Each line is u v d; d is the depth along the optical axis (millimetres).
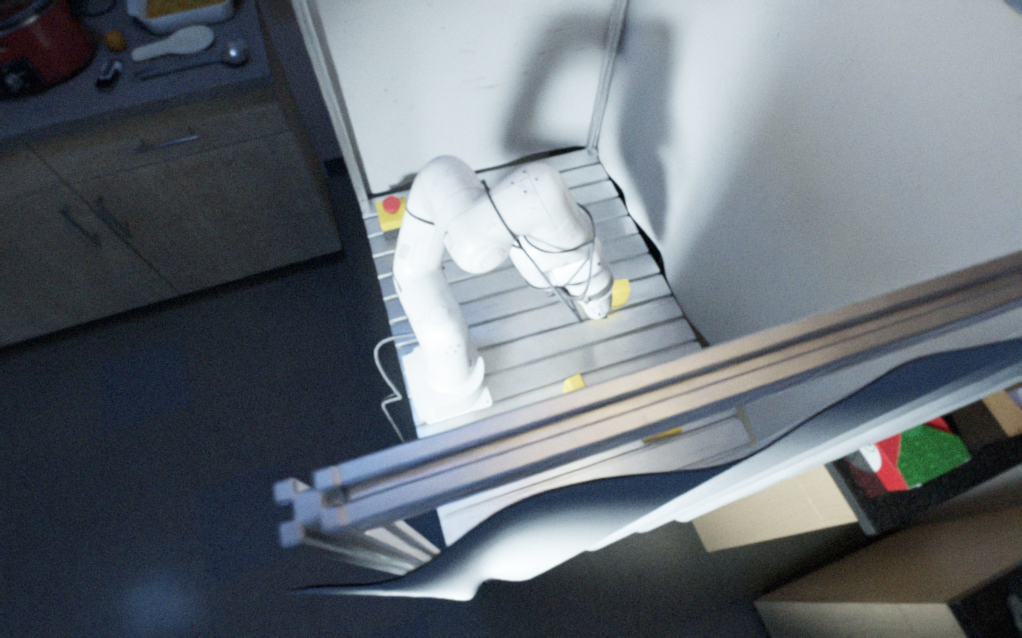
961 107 495
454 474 162
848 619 1111
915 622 928
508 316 1108
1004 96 457
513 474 166
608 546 1670
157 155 1432
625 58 1056
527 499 160
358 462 163
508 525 208
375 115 1054
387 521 168
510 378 1031
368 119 1057
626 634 1557
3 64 1181
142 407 1842
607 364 1049
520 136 1238
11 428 1794
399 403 1872
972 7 456
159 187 1519
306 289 2080
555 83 1139
